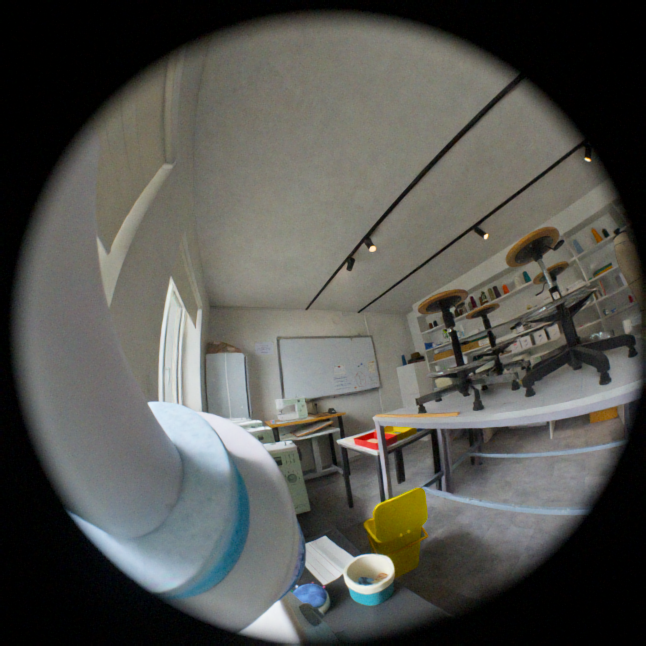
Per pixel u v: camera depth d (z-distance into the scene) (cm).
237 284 226.3
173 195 69.3
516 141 66.5
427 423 84.7
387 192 132.3
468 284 271.0
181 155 60.6
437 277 280.6
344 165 107.5
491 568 31.9
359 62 41.4
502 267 215.6
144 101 19.3
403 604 12.5
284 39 26.6
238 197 117.4
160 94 23.5
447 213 153.7
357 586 16.5
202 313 204.2
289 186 118.5
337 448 272.2
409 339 413.2
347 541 37.5
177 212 81.7
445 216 157.8
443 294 97.5
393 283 285.4
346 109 69.1
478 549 49.8
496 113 52.6
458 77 39.0
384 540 59.0
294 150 92.3
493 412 57.0
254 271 209.1
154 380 68.1
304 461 245.6
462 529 73.3
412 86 52.0
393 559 56.4
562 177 76.0
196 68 26.2
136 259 49.2
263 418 245.8
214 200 113.4
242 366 230.2
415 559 57.3
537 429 153.2
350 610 13.2
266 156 92.5
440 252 213.9
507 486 93.5
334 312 354.1
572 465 61.3
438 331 357.2
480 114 56.7
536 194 108.7
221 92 46.3
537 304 187.7
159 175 54.4
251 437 7.3
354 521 119.2
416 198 138.0
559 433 113.7
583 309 123.6
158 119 32.2
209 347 224.5
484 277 244.3
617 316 76.9
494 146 77.8
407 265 241.2
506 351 220.2
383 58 38.0
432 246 204.8
